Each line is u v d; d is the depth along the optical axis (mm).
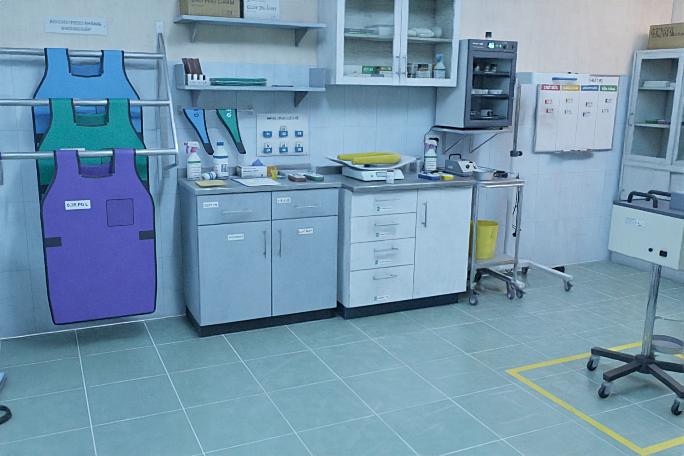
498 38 4745
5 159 3185
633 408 3033
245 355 3547
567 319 4194
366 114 4412
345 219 3967
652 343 3210
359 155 4287
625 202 3164
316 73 4067
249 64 3998
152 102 3551
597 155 5408
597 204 5526
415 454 2621
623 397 3142
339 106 4314
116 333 3824
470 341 3800
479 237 4460
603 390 3107
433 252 4212
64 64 3447
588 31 5094
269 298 3856
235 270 3726
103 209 3417
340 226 4042
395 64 4090
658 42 5153
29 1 3428
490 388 3209
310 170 4206
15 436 2699
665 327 4083
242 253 3723
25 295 3720
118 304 3554
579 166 5347
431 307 4376
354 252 3958
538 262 5373
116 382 3201
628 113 5377
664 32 5095
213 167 3913
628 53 5322
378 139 4492
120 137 3512
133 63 3710
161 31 3733
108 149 3498
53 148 3381
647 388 3240
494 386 3232
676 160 5040
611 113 5352
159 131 3850
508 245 5011
